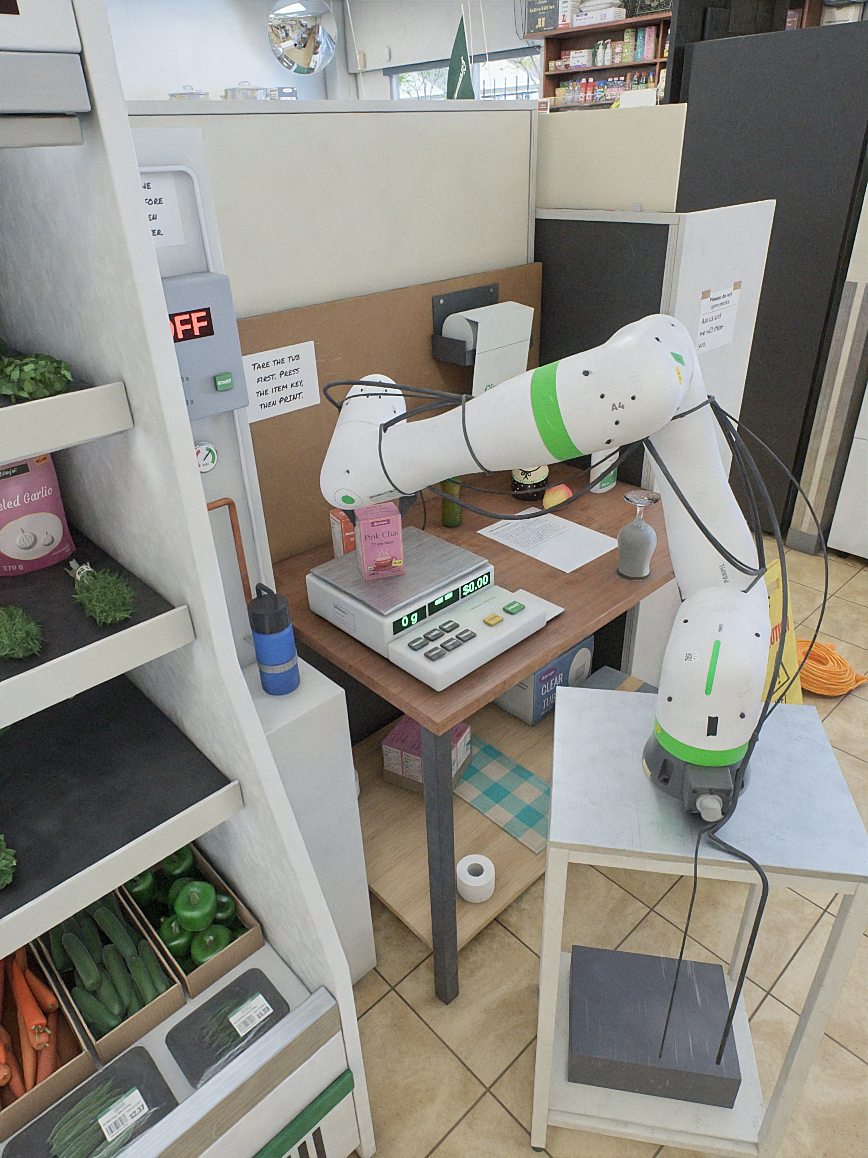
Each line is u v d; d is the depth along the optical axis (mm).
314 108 1514
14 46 656
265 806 1112
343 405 1202
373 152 1643
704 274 1881
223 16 7429
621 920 1905
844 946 1044
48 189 868
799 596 3183
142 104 1302
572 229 1989
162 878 1511
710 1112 1392
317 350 1679
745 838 1031
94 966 1268
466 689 1363
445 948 1630
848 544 3368
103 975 1278
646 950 1832
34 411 852
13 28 651
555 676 2289
